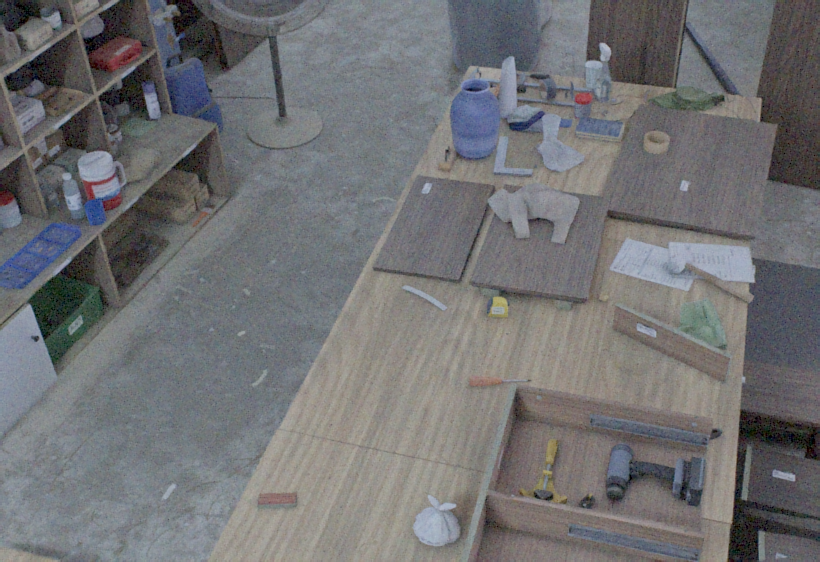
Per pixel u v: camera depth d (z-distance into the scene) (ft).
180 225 17.004
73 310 15.389
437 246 12.479
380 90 20.426
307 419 10.419
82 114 15.419
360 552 9.149
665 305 11.585
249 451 13.205
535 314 11.542
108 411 13.842
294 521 9.437
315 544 9.232
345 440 10.182
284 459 10.018
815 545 10.079
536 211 12.413
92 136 15.635
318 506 9.561
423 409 10.471
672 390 10.558
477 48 20.235
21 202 14.717
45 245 14.232
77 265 15.161
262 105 20.123
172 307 15.476
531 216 12.500
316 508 9.544
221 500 12.606
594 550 9.012
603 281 11.949
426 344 11.221
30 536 12.285
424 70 21.010
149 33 16.013
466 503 9.529
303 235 16.750
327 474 9.854
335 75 20.974
